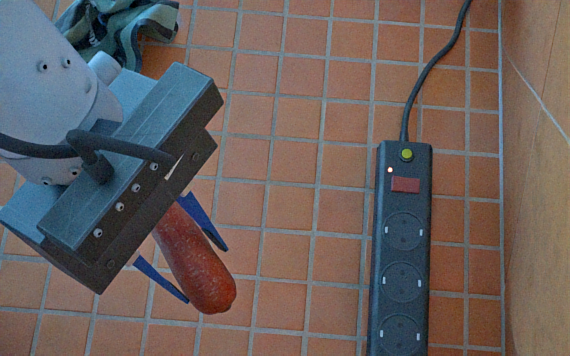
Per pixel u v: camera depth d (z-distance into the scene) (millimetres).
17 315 811
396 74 918
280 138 888
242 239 844
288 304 819
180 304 818
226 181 868
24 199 515
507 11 916
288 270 832
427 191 823
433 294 826
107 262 529
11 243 838
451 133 893
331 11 949
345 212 857
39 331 805
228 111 899
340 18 945
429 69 914
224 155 879
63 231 429
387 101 906
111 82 512
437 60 920
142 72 914
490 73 921
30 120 446
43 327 807
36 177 484
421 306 779
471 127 896
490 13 951
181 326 810
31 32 429
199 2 950
